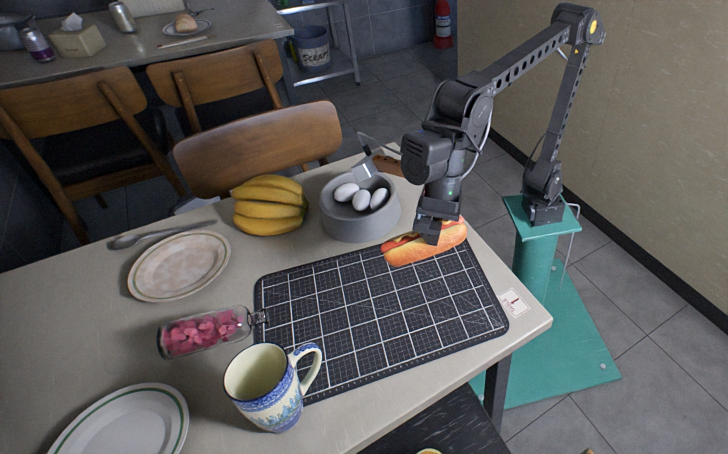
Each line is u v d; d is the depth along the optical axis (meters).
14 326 0.797
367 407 0.694
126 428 0.662
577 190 2.052
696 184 1.492
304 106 1.314
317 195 1.086
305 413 0.686
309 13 3.043
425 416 0.949
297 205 1.057
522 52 0.756
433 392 0.714
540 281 1.351
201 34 1.881
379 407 0.695
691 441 1.328
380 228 0.964
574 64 0.988
